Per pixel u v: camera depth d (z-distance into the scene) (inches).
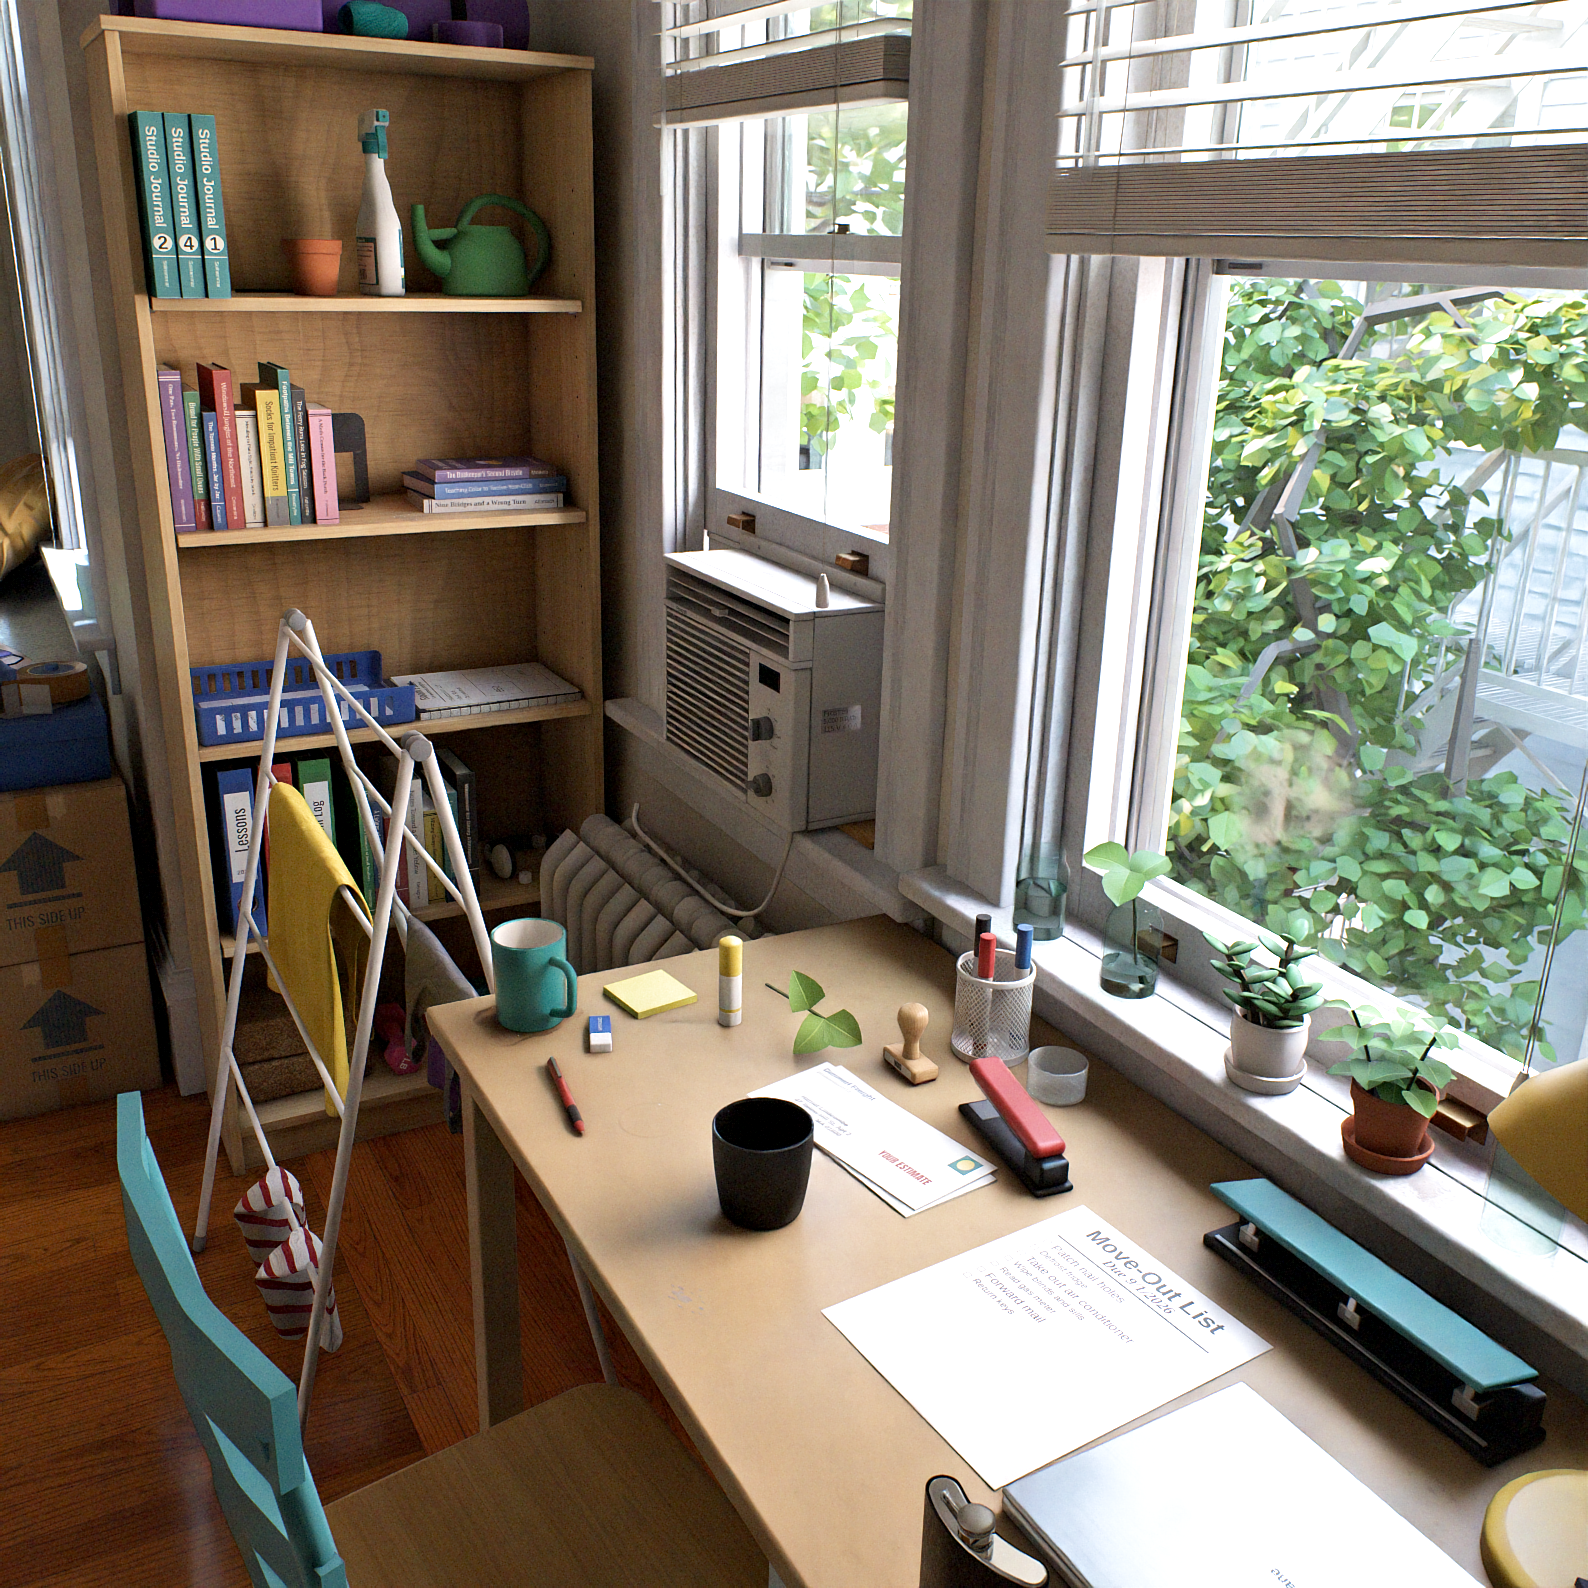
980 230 64.40
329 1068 74.58
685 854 102.08
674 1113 58.22
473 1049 62.41
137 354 86.93
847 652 77.91
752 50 77.35
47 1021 108.32
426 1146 107.47
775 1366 45.24
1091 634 64.46
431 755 66.21
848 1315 47.41
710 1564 52.39
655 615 99.08
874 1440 42.54
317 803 99.12
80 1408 82.80
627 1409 59.24
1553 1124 33.32
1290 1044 53.23
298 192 97.09
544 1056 62.03
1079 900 67.83
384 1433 81.65
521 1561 52.31
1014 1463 41.80
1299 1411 44.04
